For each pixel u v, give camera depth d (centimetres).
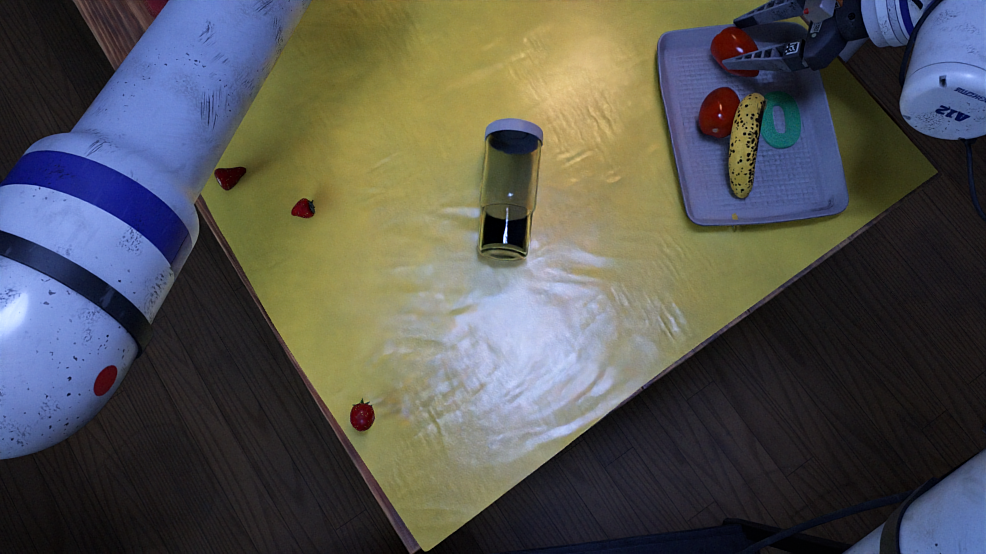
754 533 140.2
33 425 36.4
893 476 162.1
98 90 186.3
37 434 36.9
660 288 95.4
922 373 168.0
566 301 94.9
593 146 100.5
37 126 183.7
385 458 89.8
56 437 38.2
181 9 49.5
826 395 166.7
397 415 91.2
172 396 166.4
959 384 167.4
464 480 89.2
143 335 41.5
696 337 93.8
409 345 93.4
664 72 102.5
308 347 93.3
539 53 104.2
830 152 98.6
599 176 99.4
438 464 89.7
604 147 100.5
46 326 36.1
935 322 171.1
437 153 100.2
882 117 101.8
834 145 98.1
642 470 162.4
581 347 93.4
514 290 95.3
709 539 144.6
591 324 94.2
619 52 104.3
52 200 38.7
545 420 91.0
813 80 101.3
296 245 96.8
